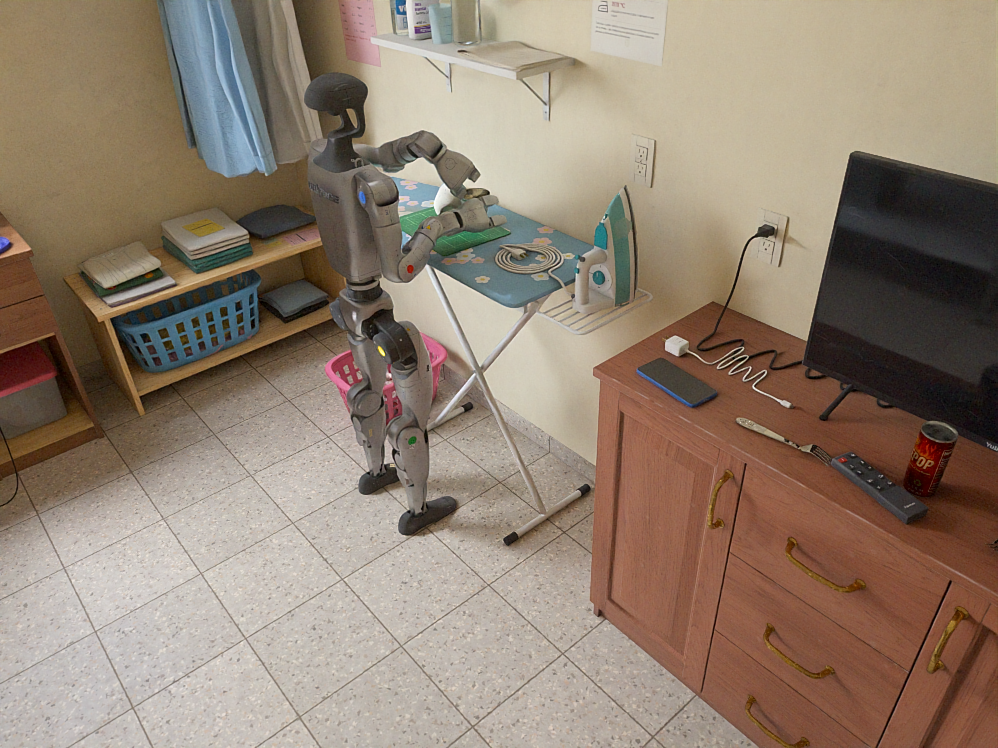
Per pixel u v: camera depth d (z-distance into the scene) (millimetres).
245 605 2146
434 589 2168
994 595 1099
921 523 1213
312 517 2420
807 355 1486
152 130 2881
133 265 2777
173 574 2248
